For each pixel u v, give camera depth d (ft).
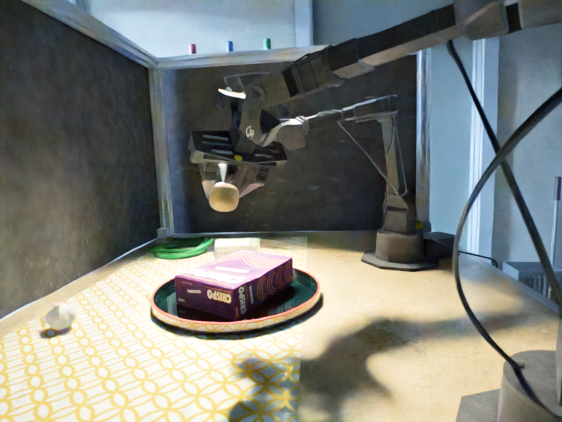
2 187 2.354
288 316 2.104
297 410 1.378
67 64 3.021
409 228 3.132
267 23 6.220
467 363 1.635
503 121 6.131
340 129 4.551
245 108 1.549
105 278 3.082
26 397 1.491
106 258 3.540
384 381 1.535
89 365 1.732
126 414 1.379
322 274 2.994
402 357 1.713
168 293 2.638
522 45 5.932
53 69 2.846
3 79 2.368
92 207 3.331
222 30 6.297
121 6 6.376
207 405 1.420
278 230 4.812
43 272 2.684
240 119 1.738
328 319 2.156
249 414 1.361
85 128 3.252
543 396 0.994
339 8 6.327
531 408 0.978
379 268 3.067
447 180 6.595
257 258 2.652
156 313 2.214
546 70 5.956
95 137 3.404
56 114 2.876
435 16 1.074
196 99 4.664
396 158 3.088
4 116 2.377
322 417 1.334
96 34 3.251
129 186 4.057
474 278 2.743
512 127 6.132
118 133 3.836
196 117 4.698
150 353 1.831
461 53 6.267
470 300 2.337
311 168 4.665
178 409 1.401
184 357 1.783
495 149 1.039
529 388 1.033
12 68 2.436
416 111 4.443
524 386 1.043
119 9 6.387
